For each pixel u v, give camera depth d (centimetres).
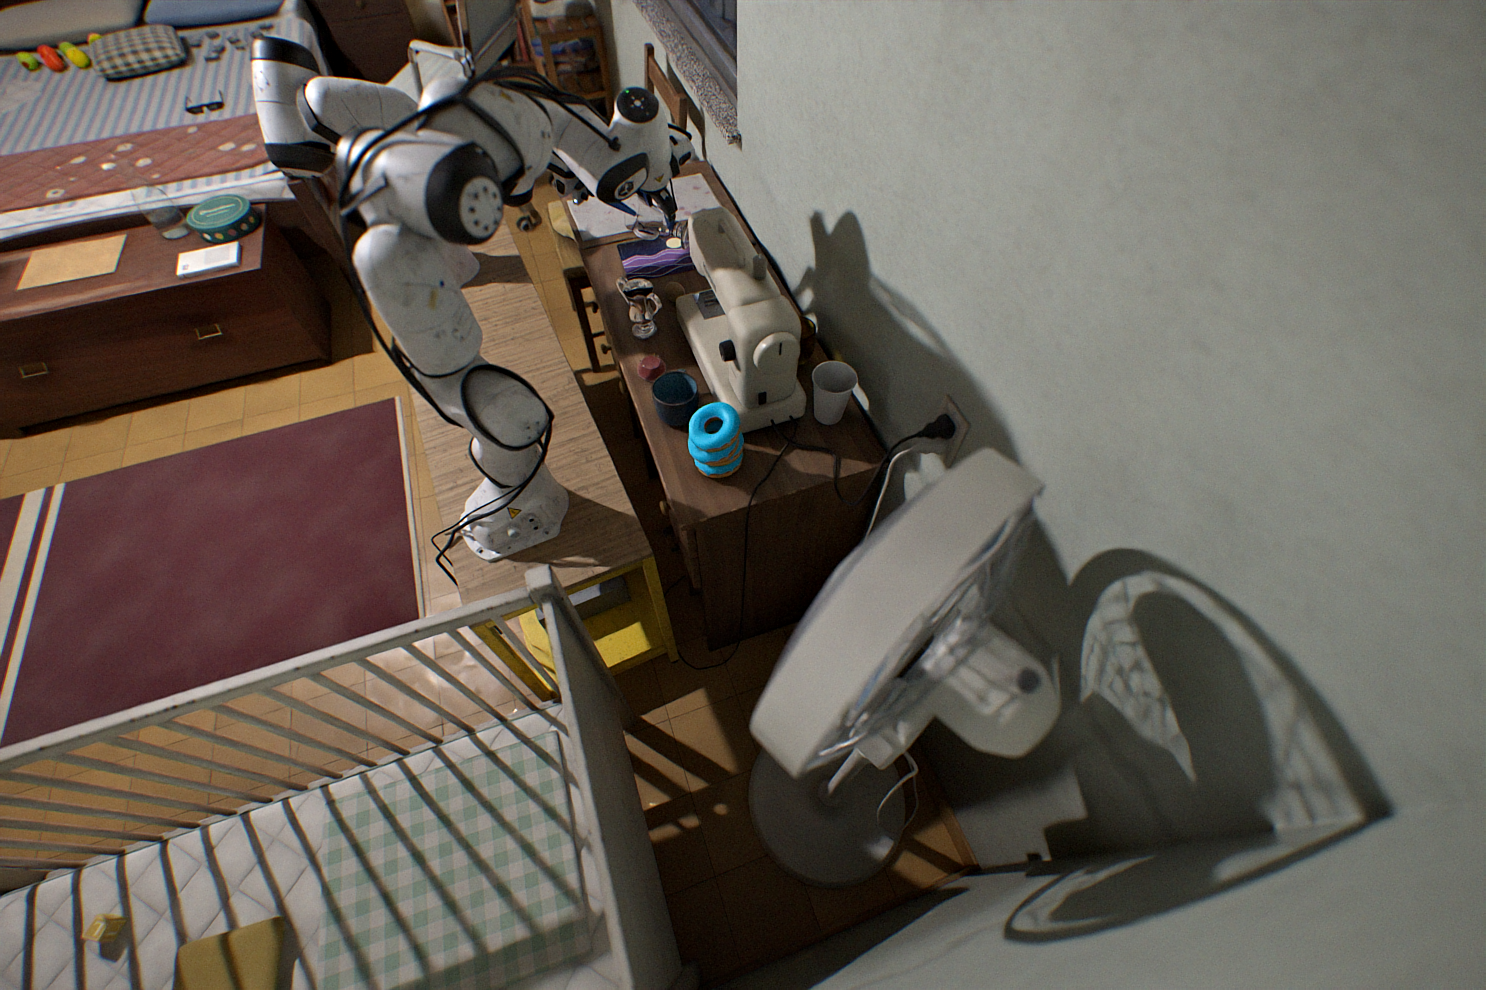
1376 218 43.4
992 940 69.6
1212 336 56.8
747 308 108.6
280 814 119.9
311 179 240.3
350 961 106.7
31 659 182.0
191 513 208.8
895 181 97.6
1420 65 39.2
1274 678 60.8
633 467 218.2
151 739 170.1
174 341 217.8
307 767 122.4
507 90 89.8
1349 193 44.4
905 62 86.9
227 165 232.0
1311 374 50.1
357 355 249.3
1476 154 38.0
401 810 119.3
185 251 211.7
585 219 168.3
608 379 241.0
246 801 161.6
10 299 199.1
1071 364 74.0
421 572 196.8
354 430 227.5
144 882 114.2
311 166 114.5
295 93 109.2
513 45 267.1
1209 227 54.3
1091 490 76.8
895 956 83.9
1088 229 66.2
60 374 213.7
